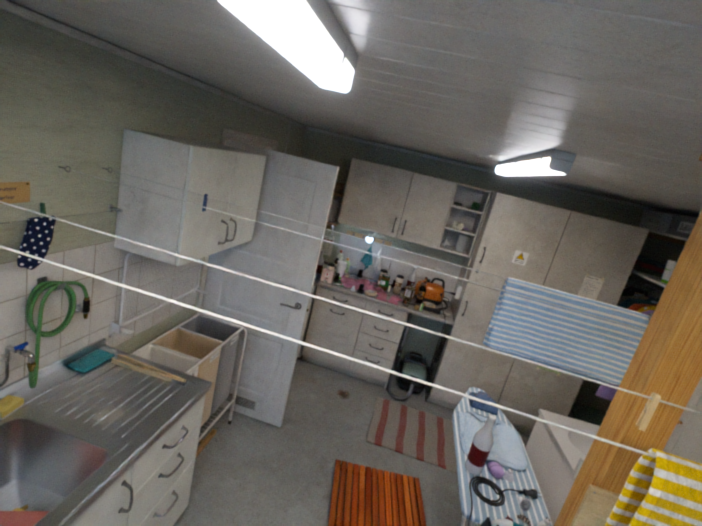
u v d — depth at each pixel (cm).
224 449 260.9
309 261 259.5
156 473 160.5
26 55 123.9
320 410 323.7
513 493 164.8
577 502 103.3
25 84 126.0
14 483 144.0
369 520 230.2
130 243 180.9
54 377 163.9
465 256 358.3
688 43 43.5
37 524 108.0
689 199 207.2
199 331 273.2
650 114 73.5
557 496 206.9
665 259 355.2
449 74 79.6
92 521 126.6
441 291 374.9
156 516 168.6
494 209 319.3
